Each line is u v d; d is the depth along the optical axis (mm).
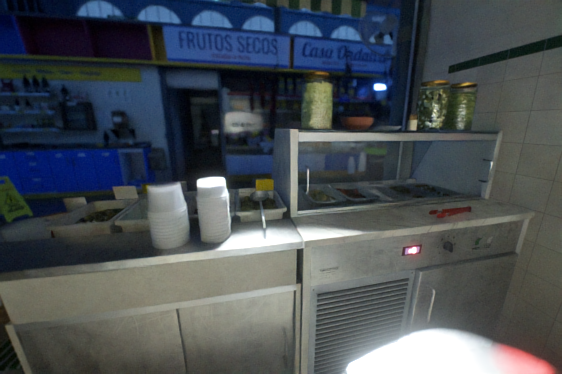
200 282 735
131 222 818
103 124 4418
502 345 1190
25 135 4175
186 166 6419
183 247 717
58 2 9634
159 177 4889
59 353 693
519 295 1106
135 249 703
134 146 4354
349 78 5260
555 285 967
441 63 1473
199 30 4139
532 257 1048
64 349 694
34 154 3901
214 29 4182
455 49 1370
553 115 947
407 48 1756
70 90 4168
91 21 3837
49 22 3838
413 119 1043
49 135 4260
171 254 677
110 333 715
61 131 4290
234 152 5197
